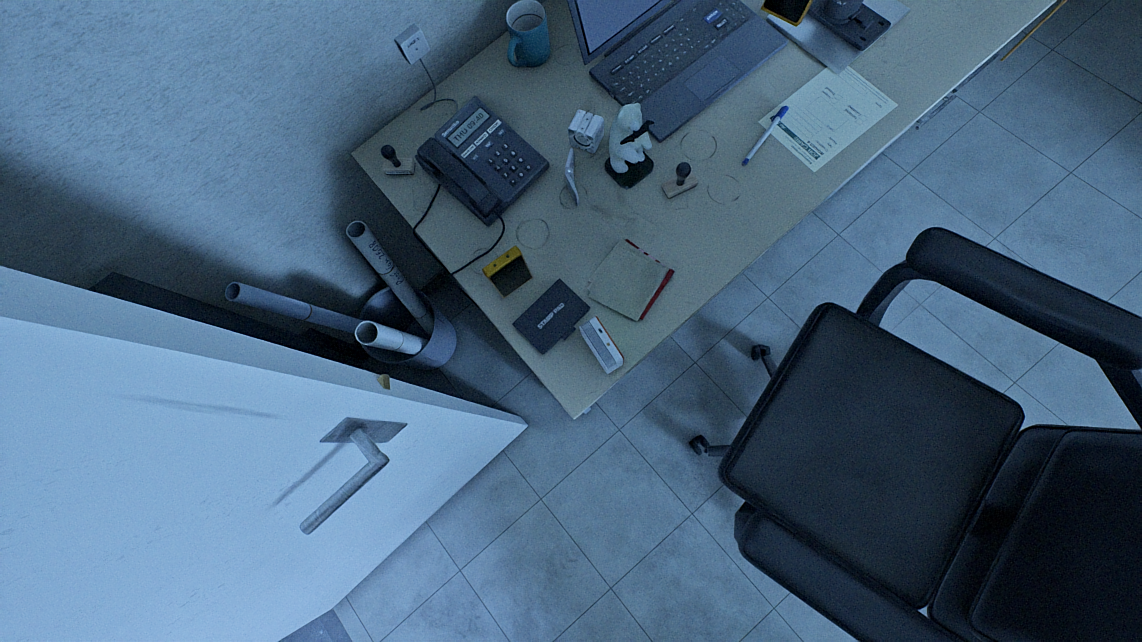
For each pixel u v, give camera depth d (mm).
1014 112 1672
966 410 1017
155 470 376
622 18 975
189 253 963
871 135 915
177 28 687
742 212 904
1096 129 1630
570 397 854
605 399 1577
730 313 1604
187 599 616
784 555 764
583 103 995
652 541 1461
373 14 850
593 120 918
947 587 996
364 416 581
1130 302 1493
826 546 1002
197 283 1030
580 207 940
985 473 998
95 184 767
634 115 809
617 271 892
